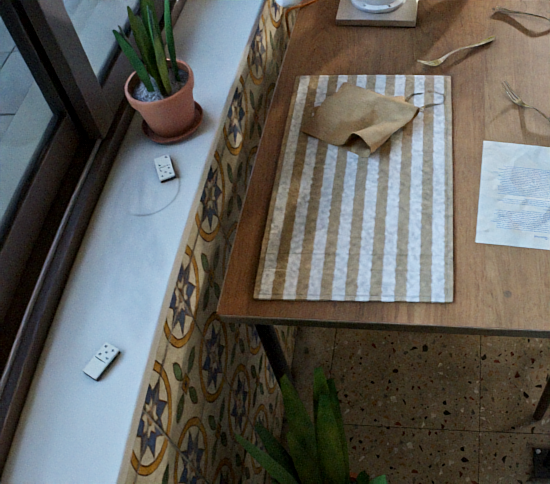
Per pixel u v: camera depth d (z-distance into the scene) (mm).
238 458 1344
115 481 727
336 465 1172
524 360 1838
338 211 1142
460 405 1773
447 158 1203
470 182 1179
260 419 1516
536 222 1133
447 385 1803
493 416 1757
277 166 1197
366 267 1083
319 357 1847
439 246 1103
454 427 1742
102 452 744
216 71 1081
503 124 1255
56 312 842
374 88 1303
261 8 1185
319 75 1326
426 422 1750
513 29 1411
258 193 1171
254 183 1183
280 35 1476
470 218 1138
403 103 1230
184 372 1027
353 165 1196
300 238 1114
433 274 1075
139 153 986
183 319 1013
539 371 1821
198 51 1111
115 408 772
